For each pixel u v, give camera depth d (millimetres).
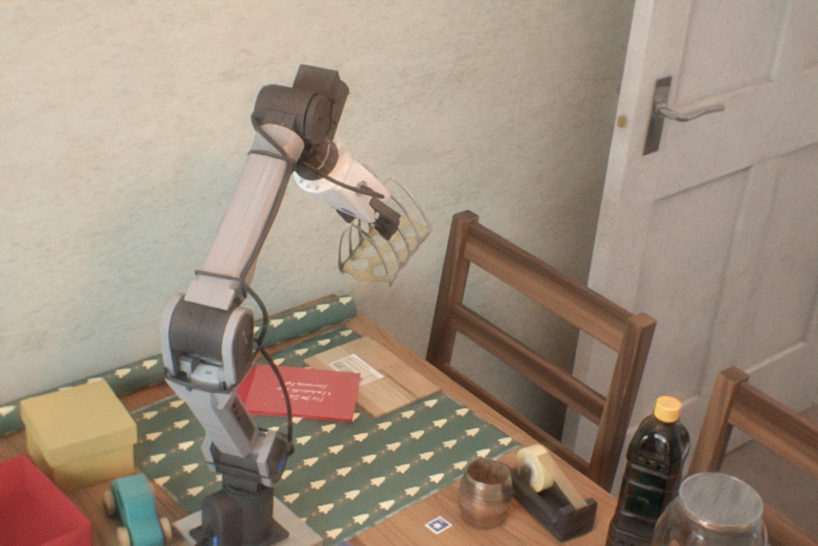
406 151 2244
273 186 1448
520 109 2390
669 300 2723
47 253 1860
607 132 2590
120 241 1934
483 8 2215
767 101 2609
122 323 2003
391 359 2080
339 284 2279
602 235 2481
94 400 1797
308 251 2195
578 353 2621
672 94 2388
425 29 2148
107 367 2022
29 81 1725
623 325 1953
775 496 3067
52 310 1908
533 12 2300
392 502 1790
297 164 1563
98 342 1989
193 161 1957
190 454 1843
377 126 2173
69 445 1715
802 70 2662
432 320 2489
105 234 1911
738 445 3203
